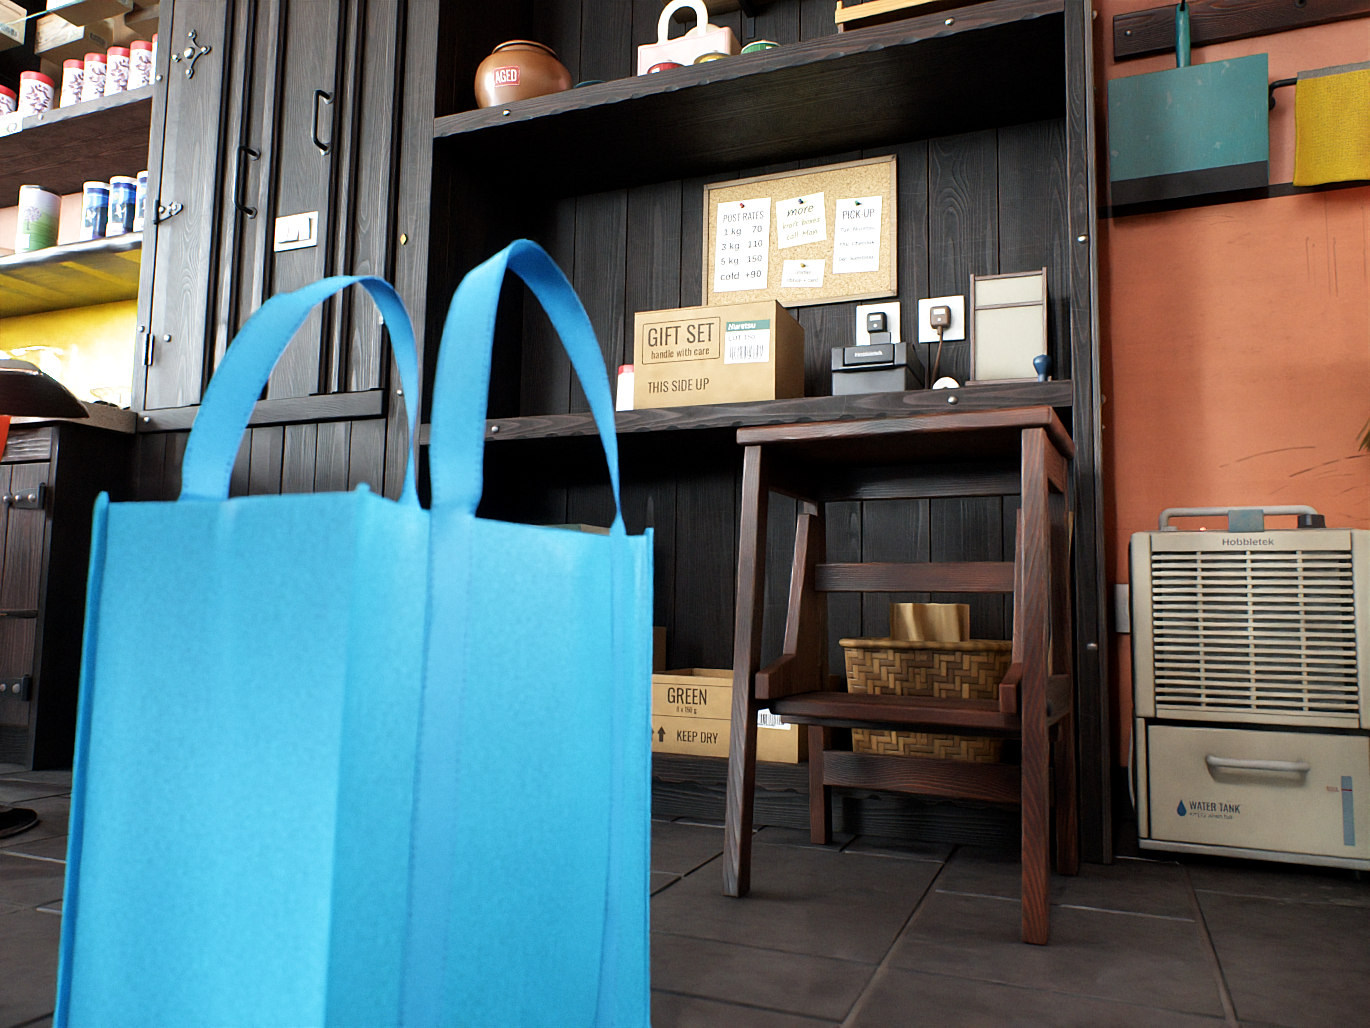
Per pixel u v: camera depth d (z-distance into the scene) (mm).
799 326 1822
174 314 2196
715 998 879
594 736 664
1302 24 1707
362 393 1952
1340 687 1339
